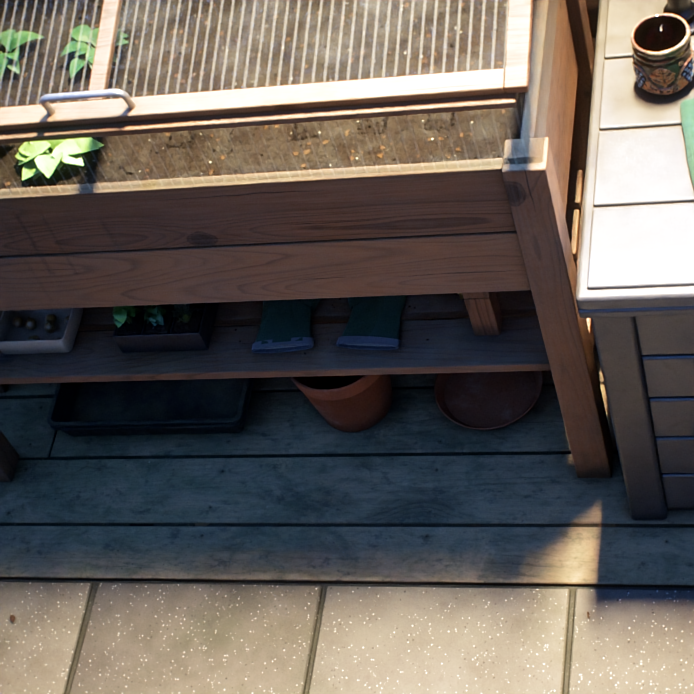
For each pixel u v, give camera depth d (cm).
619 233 223.2
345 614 270.5
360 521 280.7
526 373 290.5
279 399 301.3
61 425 301.4
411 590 270.2
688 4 240.4
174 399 305.3
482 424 286.1
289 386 302.6
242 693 266.2
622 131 234.6
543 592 264.0
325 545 279.5
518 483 277.5
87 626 281.6
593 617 259.1
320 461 290.5
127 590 283.9
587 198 229.3
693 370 232.1
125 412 306.3
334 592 273.5
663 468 254.5
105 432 303.8
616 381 235.6
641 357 232.0
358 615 269.8
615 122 236.0
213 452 297.6
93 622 281.6
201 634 274.9
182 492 293.8
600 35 248.5
